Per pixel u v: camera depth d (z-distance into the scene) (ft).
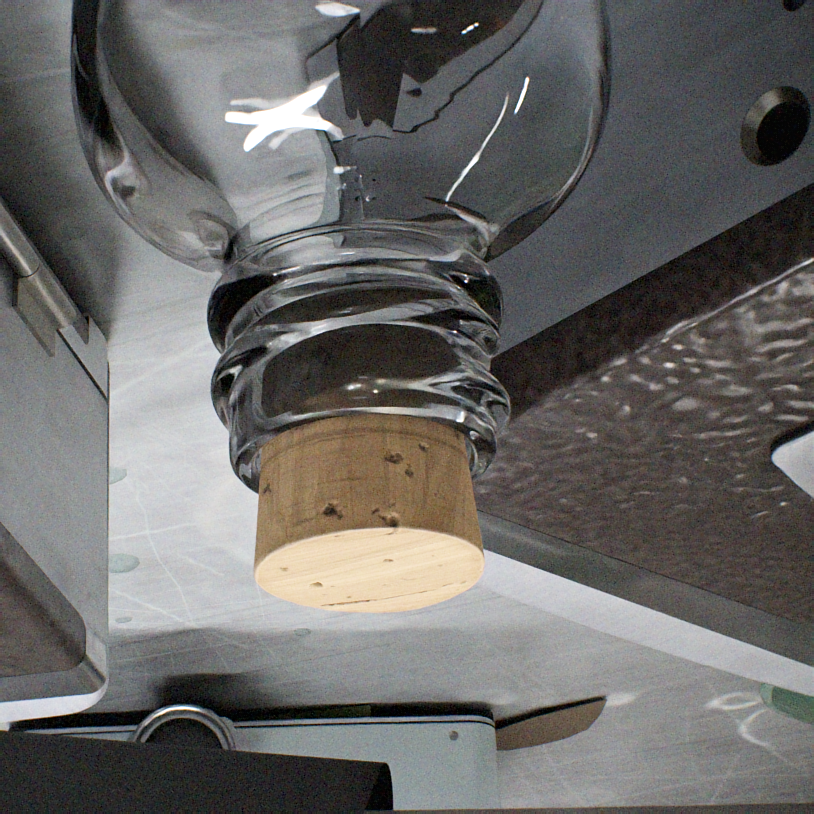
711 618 0.900
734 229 0.657
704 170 0.672
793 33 0.659
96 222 0.941
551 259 0.714
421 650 1.485
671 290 0.673
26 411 0.895
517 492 0.770
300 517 0.427
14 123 0.866
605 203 0.702
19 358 0.896
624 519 0.800
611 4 0.726
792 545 0.836
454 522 0.429
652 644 0.922
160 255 0.970
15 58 0.824
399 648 1.479
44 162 0.894
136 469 1.184
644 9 0.713
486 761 1.579
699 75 0.685
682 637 0.917
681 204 0.676
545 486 0.768
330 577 0.444
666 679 1.573
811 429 0.737
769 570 0.857
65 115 0.862
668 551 0.831
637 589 0.863
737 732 1.711
